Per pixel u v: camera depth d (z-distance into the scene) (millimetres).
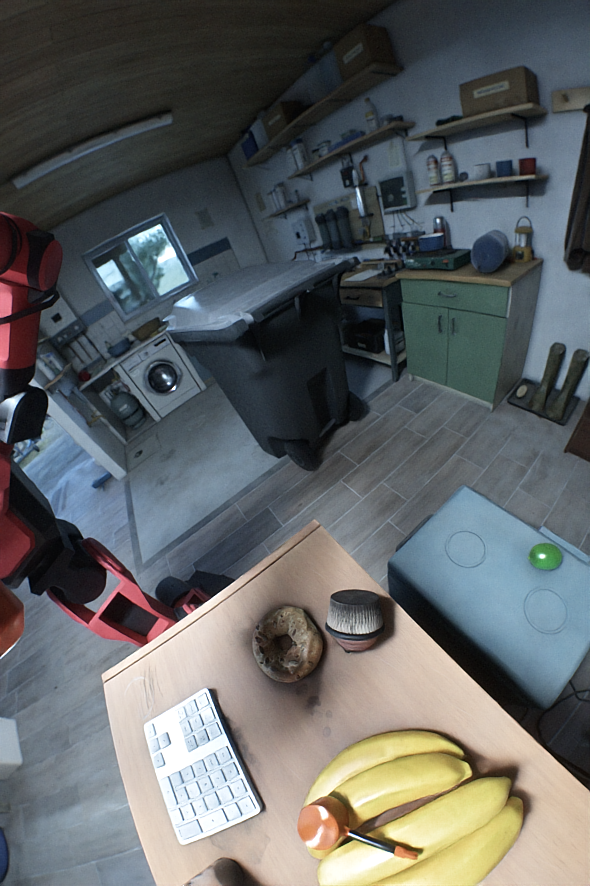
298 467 1808
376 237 1792
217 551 1555
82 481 2841
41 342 1822
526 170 744
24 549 391
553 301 1159
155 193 2250
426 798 146
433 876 72
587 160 534
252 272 1370
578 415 1268
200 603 1008
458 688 204
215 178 2453
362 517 1397
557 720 536
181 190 2362
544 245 1011
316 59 982
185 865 134
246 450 2125
